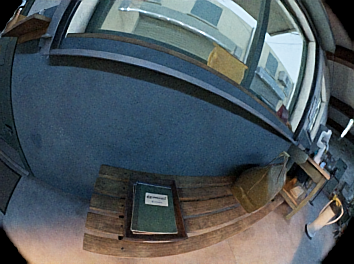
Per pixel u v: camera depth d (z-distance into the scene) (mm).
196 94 409
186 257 426
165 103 401
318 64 407
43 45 127
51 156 375
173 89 384
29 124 263
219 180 630
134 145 453
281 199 553
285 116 663
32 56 144
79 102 322
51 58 202
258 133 595
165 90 380
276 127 533
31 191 283
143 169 524
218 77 393
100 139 407
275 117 577
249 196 447
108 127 394
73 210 436
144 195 378
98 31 300
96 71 294
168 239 237
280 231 579
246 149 633
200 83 332
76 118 343
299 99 727
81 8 156
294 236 421
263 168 441
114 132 409
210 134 509
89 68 281
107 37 250
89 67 280
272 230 622
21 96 188
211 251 481
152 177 458
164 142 476
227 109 467
